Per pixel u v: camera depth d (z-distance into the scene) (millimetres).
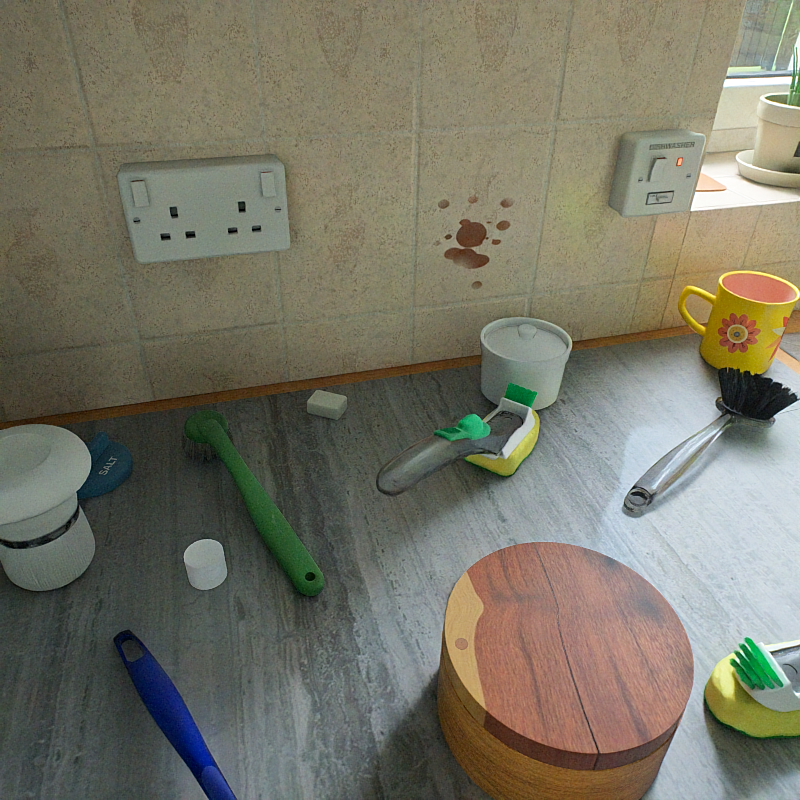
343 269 741
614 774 383
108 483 641
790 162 895
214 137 630
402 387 798
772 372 838
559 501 646
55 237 640
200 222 636
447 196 727
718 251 873
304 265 725
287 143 652
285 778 435
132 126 606
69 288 670
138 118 604
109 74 580
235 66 603
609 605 448
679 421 753
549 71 684
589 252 818
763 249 893
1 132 581
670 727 382
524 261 800
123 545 592
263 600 547
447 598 552
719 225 851
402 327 803
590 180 765
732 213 846
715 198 865
